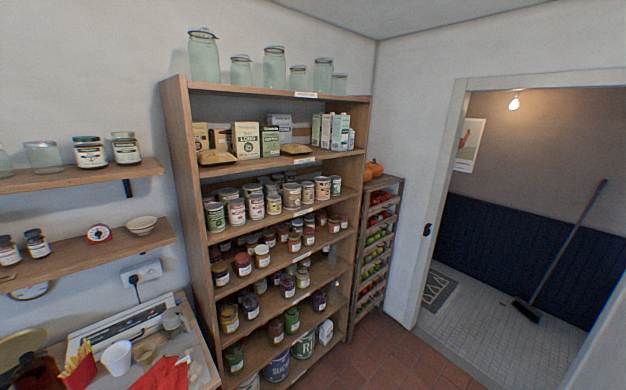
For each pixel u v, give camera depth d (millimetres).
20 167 788
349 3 1178
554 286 2215
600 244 1946
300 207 1225
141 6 879
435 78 1534
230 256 1250
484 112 2401
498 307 2335
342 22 1434
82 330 954
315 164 1710
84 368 807
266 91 887
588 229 1975
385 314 2213
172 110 844
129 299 1122
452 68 1450
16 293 852
